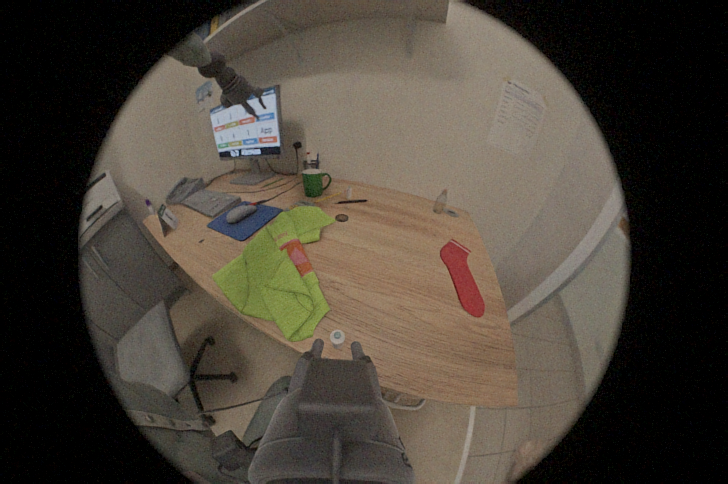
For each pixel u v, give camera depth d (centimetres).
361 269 34.2
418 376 19.6
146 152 51.3
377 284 31.6
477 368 19.7
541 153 33.1
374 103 48.9
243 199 56.2
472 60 24.2
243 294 26.5
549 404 40.9
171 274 76.9
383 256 37.6
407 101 44.6
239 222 43.5
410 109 46.4
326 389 5.1
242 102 29.5
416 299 29.5
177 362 31.9
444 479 29.9
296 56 39.0
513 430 39.7
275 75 46.7
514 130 34.2
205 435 8.0
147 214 70.8
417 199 65.6
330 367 6.7
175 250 33.1
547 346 76.0
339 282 31.3
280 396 51.5
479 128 40.8
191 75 42.1
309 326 24.1
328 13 19.5
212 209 47.3
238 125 53.3
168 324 40.3
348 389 5.3
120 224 35.1
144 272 55.7
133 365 21.1
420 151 56.2
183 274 107.0
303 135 67.0
